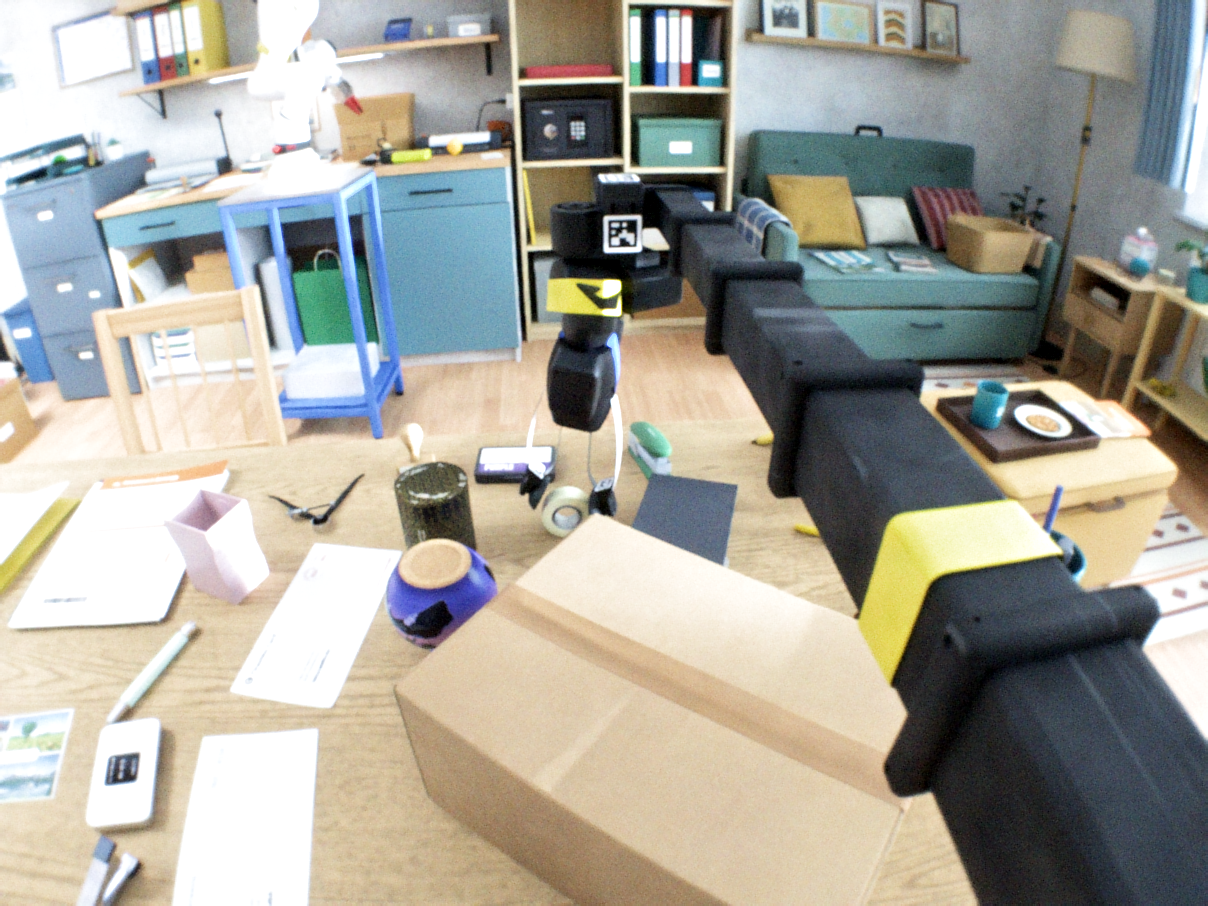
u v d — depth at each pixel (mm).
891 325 2631
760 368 293
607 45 2761
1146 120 2097
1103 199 2679
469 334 2818
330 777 503
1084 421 1515
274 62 1847
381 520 798
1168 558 1660
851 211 2832
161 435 2483
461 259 2650
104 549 735
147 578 693
